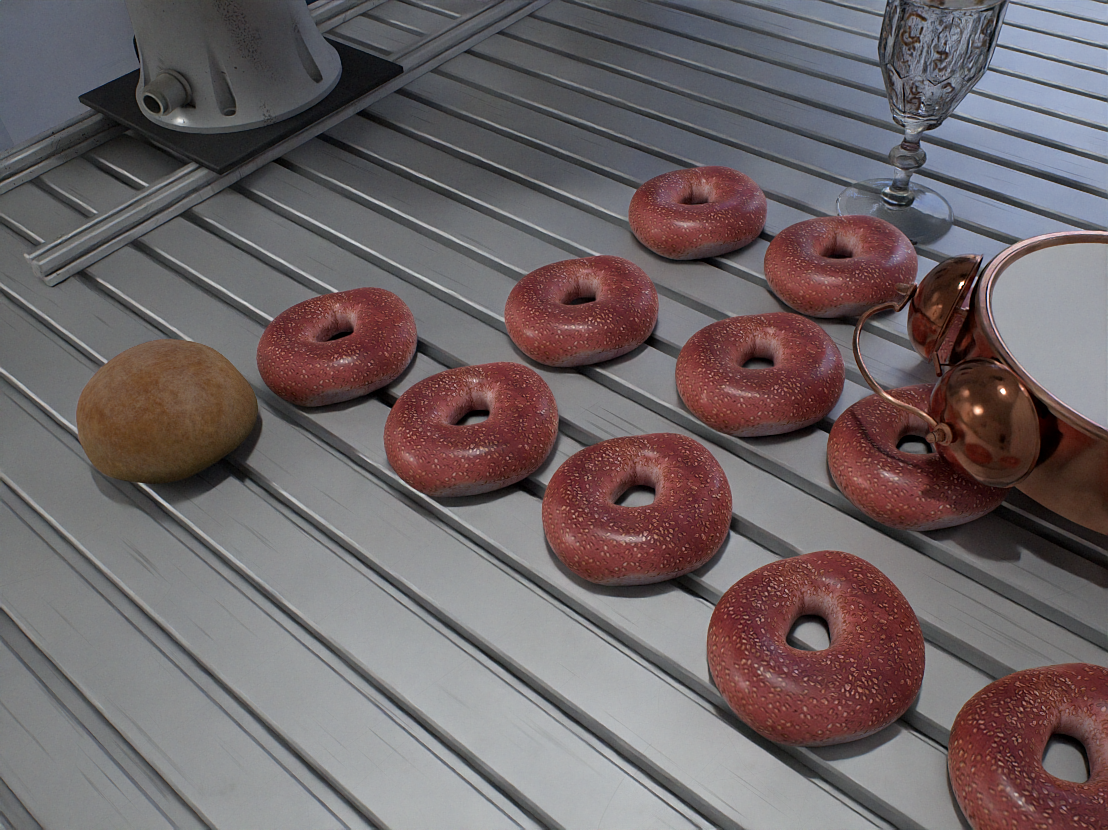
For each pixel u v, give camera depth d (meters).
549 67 0.796
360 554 0.467
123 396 0.467
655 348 0.566
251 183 0.694
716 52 0.800
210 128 0.692
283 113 0.700
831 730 0.369
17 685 0.421
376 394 0.551
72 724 0.407
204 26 0.654
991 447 0.402
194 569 0.460
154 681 0.419
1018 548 0.445
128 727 0.405
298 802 0.379
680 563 0.428
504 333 0.585
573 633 0.426
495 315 0.580
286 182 0.693
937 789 0.371
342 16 0.868
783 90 0.752
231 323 0.586
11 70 1.726
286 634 0.432
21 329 0.591
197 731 0.402
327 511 0.480
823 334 0.522
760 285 0.598
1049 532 0.456
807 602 0.415
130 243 0.670
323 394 0.519
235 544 0.469
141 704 0.412
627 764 0.395
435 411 0.493
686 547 0.428
